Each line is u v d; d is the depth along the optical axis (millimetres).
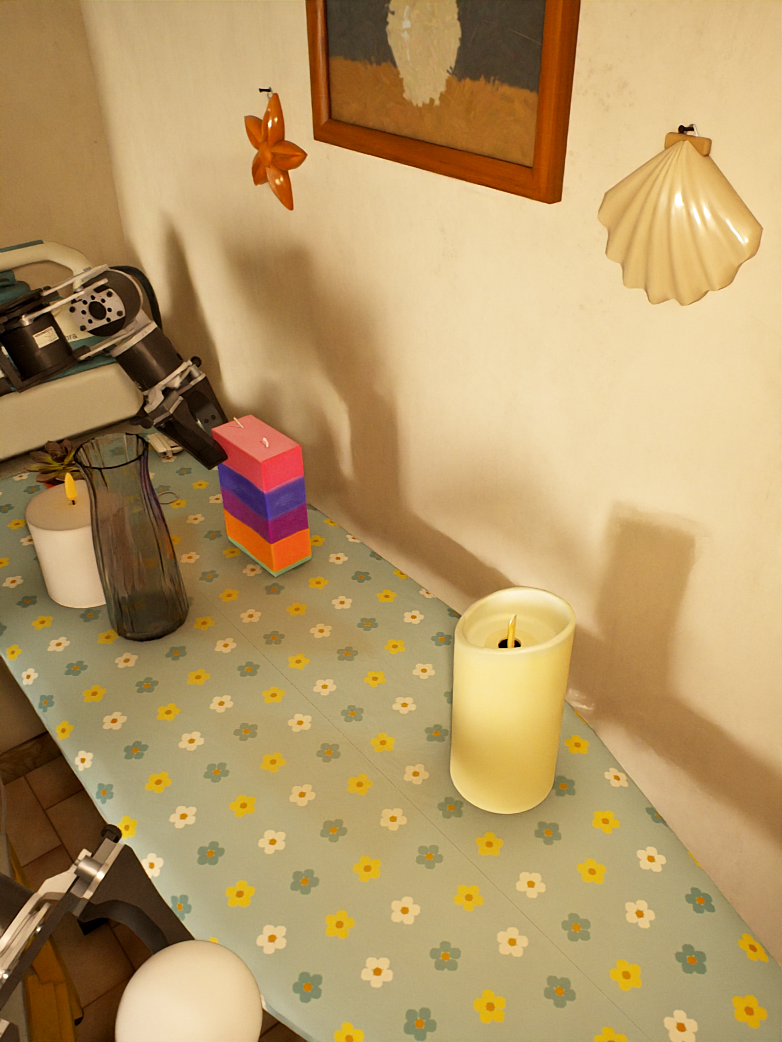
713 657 778
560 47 647
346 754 750
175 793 719
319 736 767
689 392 693
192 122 1151
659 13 595
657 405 722
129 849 539
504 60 702
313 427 1203
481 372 882
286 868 659
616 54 632
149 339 872
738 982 582
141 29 1166
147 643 872
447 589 1087
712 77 583
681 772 870
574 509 849
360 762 743
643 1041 552
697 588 763
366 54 827
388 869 657
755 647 736
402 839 679
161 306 1463
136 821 698
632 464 768
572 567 884
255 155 1036
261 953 605
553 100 668
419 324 932
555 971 591
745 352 640
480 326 857
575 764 737
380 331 993
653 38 605
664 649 824
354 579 953
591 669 921
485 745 657
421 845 674
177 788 723
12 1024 444
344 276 1009
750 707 766
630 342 720
